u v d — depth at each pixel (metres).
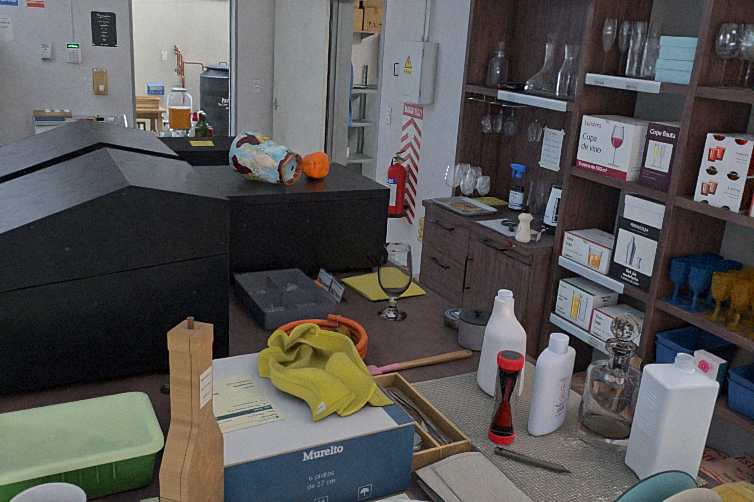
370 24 7.012
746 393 2.486
